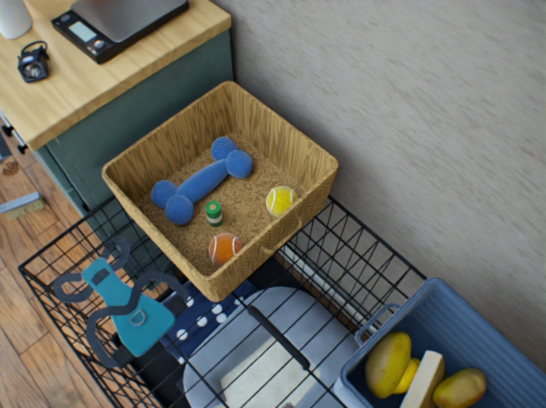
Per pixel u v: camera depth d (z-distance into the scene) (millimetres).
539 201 572
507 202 620
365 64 670
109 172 799
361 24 622
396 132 716
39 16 834
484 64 510
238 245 811
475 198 668
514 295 735
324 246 1245
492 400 718
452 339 723
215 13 827
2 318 1421
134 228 1076
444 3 499
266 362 1268
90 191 879
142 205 914
